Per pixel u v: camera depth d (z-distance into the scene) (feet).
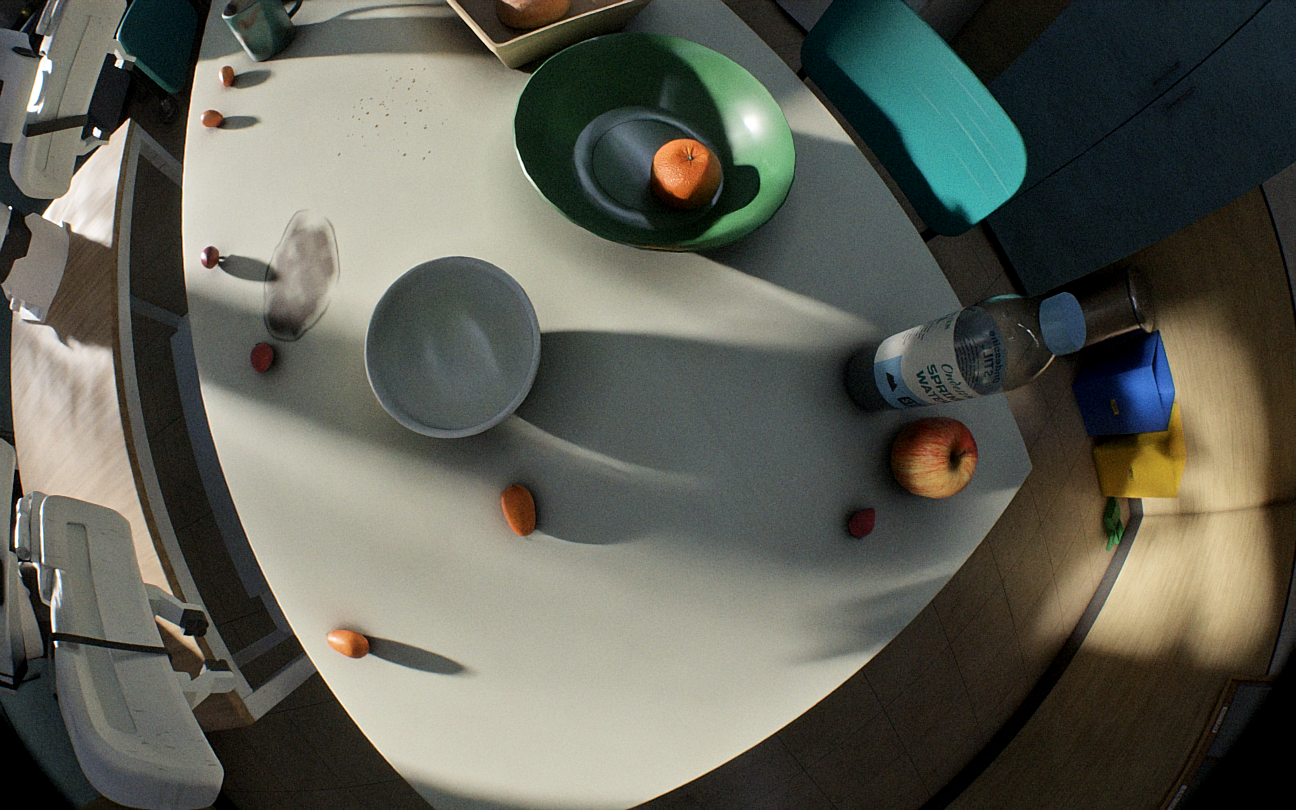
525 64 1.373
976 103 1.306
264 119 1.203
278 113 1.216
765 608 0.973
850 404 1.163
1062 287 4.697
